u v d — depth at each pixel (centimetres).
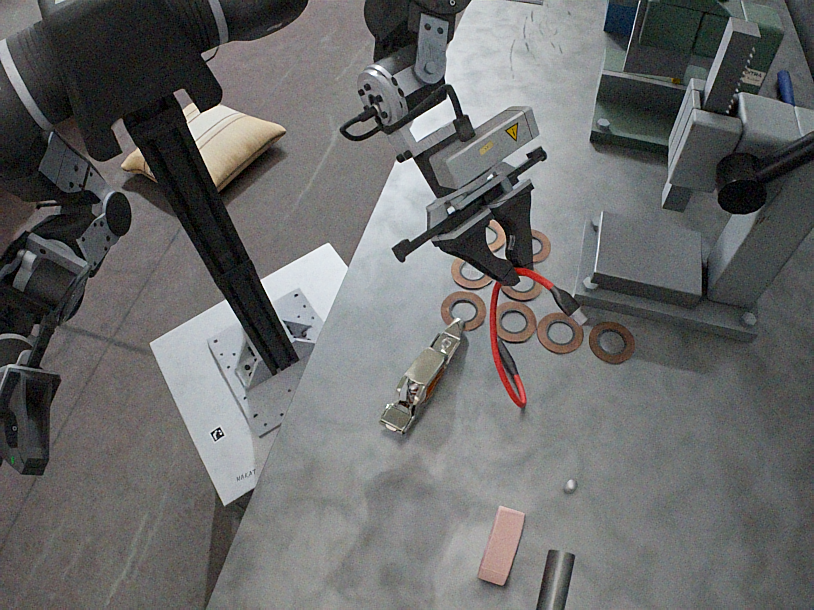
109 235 64.4
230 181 199.4
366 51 244.8
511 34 98.8
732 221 58.7
